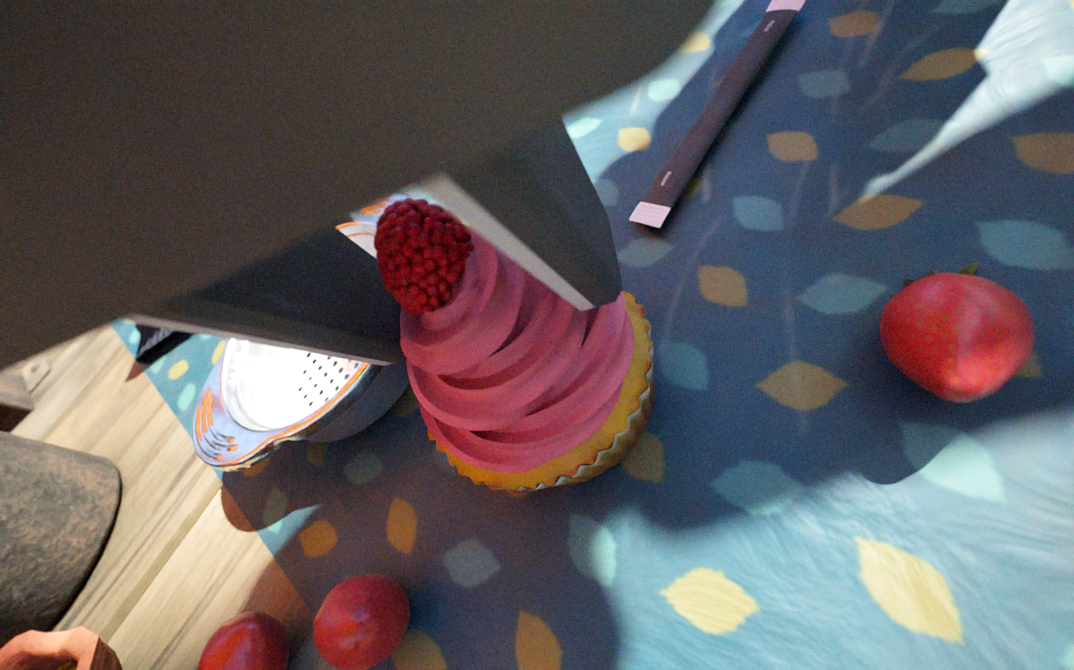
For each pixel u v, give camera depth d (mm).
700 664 94
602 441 95
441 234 79
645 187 163
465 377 91
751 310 124
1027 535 83
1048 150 111
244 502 180
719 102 156
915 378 88
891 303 93
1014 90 121
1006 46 127
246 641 120
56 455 209
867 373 105
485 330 82
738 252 134
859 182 128
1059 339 93
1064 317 95
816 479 100
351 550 146
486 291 80
